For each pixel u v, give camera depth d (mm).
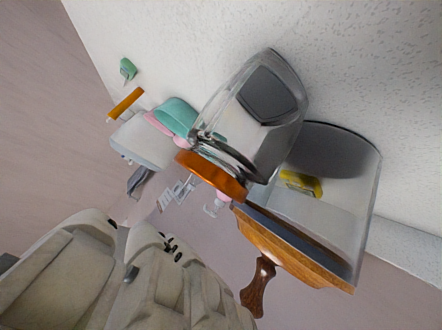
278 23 83
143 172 1067
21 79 919
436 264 165
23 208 983
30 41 924
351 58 78
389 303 183
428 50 61
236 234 372
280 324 229
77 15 209
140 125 508
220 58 129
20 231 986
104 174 1239
